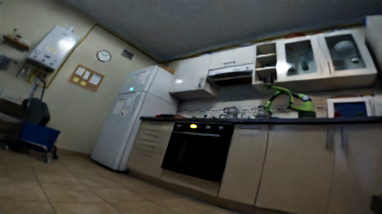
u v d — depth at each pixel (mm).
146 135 1949
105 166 2039
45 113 1638
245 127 1295
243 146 1260
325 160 886
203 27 2625
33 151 1592
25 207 477
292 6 1846
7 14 1573
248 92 2162
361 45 1265
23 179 757
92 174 1443
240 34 2628
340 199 707
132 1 2236
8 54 1656
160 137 1806
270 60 1975
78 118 2371
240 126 1319
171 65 3522
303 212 778
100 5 2361
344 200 690
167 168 1487
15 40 1629
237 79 2107
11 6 1591
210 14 2314
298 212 793
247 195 1032
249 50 2076
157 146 1761
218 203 1158
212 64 2327
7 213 378
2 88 1607
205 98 2524
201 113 2419
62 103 2211
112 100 2842
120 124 2169
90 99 2548
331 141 923
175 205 1061
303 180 896
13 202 472
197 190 1253
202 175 1266
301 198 837
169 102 2586
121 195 1050
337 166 824
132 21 2706
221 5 2105
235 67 2081
